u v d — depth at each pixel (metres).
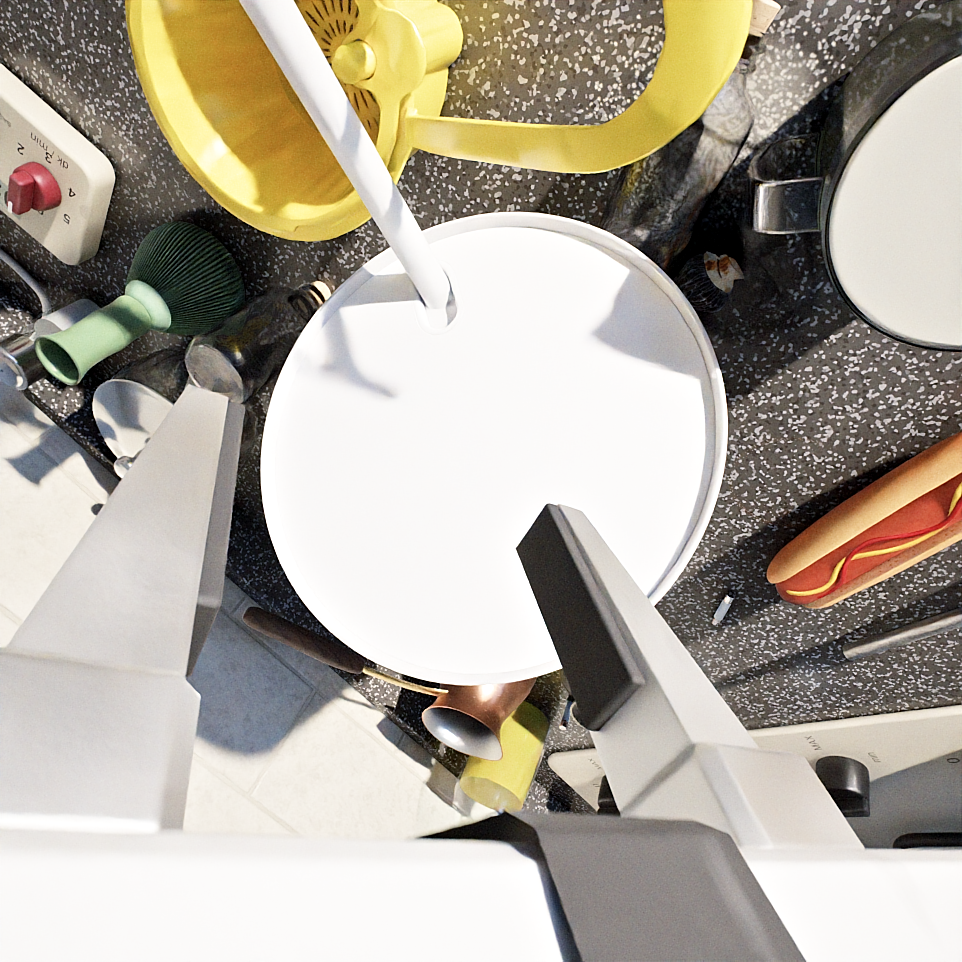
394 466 0.277
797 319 0.301
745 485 0.368
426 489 0.270
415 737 0.618
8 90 0.363
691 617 0.451
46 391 0.494
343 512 0.280
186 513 0.053
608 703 0.068
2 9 0.351
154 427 0.416
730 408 0.342
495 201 0.319
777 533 0.380
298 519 0.287
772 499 0.367
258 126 0.307
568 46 0.267
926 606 0.374
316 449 0.292
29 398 0.495
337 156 0.233
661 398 0.248
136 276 0.368
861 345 0.298
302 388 0.301
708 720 0.064
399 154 0.251
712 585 0.425
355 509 0.279
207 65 0.284
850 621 0.401
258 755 0.522
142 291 0.365
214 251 0.382
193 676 0.510
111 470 0.516
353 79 0.225
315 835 0.529
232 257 0.394
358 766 0.577
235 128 0.298
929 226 0.179
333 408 0.293
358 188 0.243
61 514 0.486
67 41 0.349
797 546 0.354
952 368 0.289
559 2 0.258
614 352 0.257
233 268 0.391
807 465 0.346
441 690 0.516
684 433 0.242
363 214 0.273
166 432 0.060
